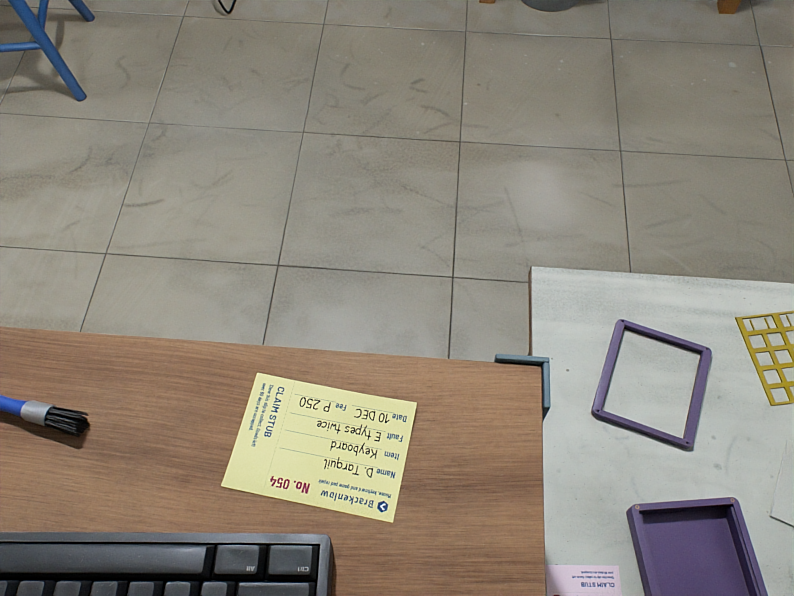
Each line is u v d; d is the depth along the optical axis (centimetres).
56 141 182.9
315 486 42.9
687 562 61.3
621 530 62.9
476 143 181.7
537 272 75.7
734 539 61.8
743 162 178.1
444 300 159.8
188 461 43.7
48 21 204.2
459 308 158.8
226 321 157.6
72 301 160.3
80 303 160.0
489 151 180.4
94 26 203.2
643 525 61.4
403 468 43.3
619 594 60.2
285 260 165.1
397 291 161.0
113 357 47.1
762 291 74.4
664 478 65.1
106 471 43.4
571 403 68.6
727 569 61.0
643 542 60.6
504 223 169.8
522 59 196.0
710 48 197.4
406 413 44.7
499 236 168.0
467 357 153.0
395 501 42.4
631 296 74.2
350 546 41.2
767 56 195.7
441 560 40.8
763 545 62.2
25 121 186.1
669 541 62.1
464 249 166.3
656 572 60.9
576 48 197.9
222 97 189.9
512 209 171.7
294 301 159.9
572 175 176.6
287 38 200.5
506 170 177.5
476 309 158.6
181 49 198.6
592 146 181.0
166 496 42.7
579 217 170.5
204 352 47.2
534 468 43.3
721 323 72.6
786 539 62.5
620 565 61.5
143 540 39.5
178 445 44.2
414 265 164.3
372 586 40.2
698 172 176.7
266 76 193.5
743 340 71.7
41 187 175.8
